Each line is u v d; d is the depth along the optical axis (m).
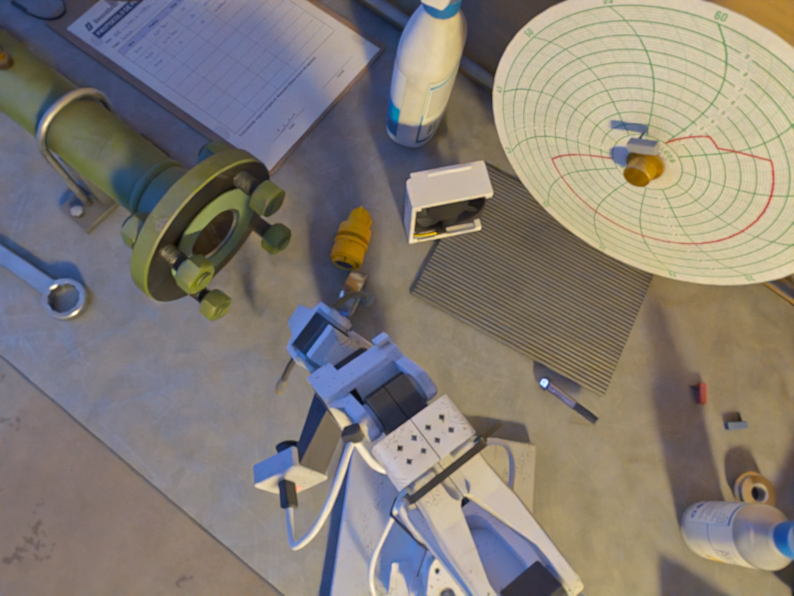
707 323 0.654
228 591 1.299
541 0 0.568
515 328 0.626
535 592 0.320
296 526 0.553
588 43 0.407
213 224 0.545
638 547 0.577
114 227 0.620
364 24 0.727
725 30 0.341
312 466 0.393
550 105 0.475
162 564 1.301
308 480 0.399
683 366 0.637
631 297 0.649
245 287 0.615
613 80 0.418
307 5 0.722
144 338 0.590
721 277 0.505
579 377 0.617
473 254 0.646
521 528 0.332
